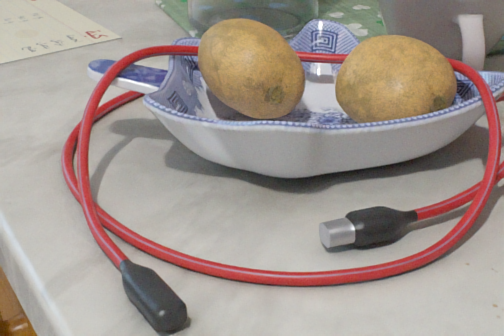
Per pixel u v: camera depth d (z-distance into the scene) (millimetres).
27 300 340
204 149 381
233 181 393
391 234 341
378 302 312
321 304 311
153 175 399
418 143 382
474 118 389
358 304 311
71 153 411
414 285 321
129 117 456
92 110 385
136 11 617
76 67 521
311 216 366
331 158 375
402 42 392
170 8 613
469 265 332
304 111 439
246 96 396
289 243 347
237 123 359
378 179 394
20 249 346
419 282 323
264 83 393
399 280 324
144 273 310
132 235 344
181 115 368
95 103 386
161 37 567
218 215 367
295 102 408
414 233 353
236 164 386
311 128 349
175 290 320
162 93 393
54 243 349
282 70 398
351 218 340
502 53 537
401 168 403
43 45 554
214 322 303
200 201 378
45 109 467
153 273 311
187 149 422
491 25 450
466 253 339
